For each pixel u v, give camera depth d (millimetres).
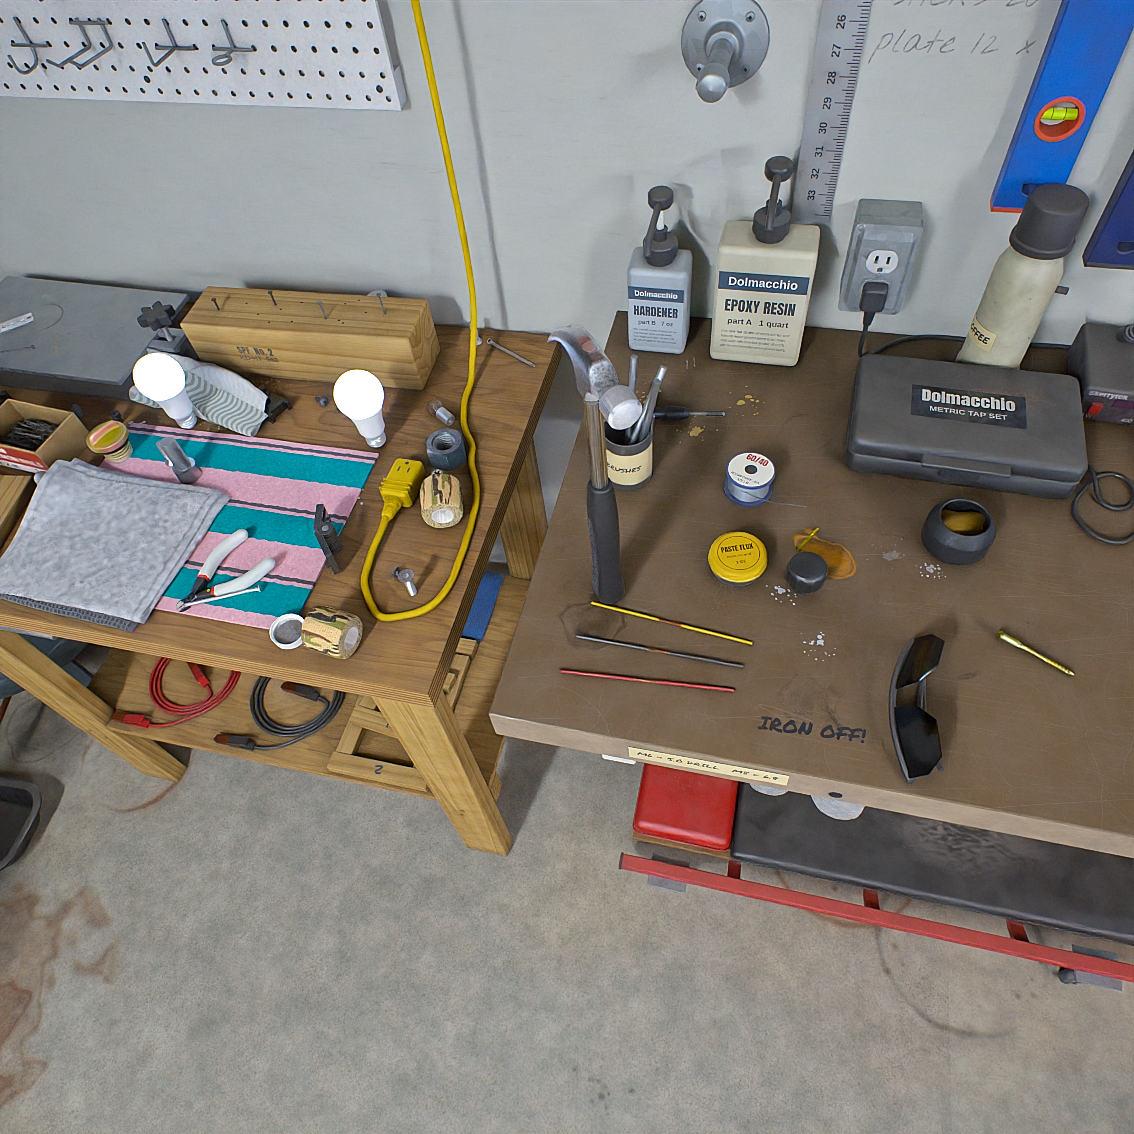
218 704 1556
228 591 942
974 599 819
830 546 870
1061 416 881
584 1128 1370
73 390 1188
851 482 919
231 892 1645
